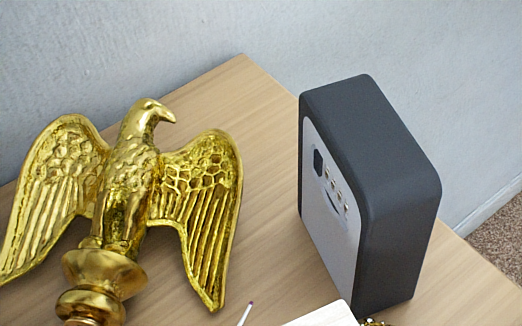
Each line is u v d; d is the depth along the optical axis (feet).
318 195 1.296
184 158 1.444
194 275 1.350
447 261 1.427
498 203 4.650
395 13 2.334
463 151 3.656
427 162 1.090
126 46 1.608
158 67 1.722
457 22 2.688
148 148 1.414
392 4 2.286
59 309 1.234
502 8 2.889
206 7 1.708
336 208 1.236
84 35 1.507
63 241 1.451
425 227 1.144
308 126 1.219
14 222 1.385
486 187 4.367
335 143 1.114
